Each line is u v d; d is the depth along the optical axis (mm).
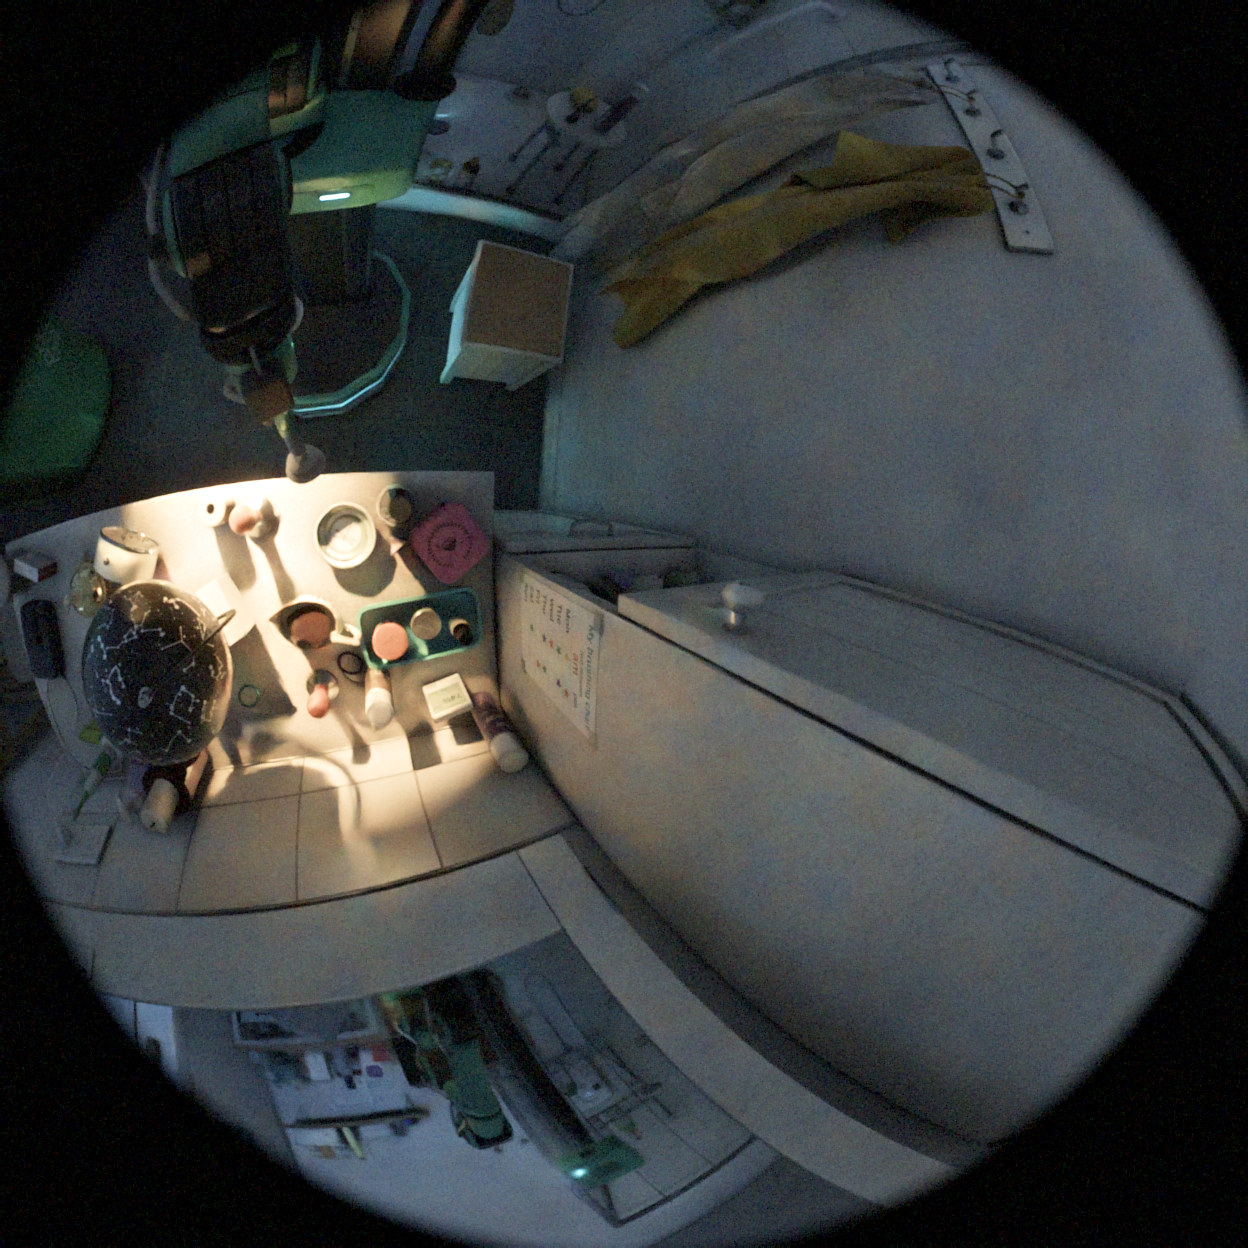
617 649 331
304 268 422
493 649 655
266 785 381
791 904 194
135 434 418
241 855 254
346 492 432
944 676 210
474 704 626
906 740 141
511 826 448
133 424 398
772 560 677
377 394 979
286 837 316
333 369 706
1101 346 138
